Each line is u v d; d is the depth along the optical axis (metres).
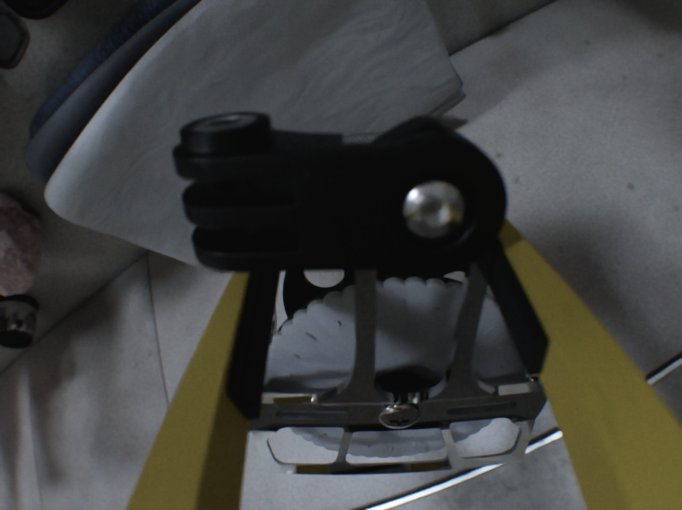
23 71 0.195
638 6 0.258
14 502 0.382
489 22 0.303
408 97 0.236
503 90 0.287
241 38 0.166
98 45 0.182
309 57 0.191
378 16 0.176
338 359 0.087
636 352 0.191
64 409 0.383
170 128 0.195
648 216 0.212
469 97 0.298
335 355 0.086
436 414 0.087
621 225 0.218
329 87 0.213
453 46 0.315
